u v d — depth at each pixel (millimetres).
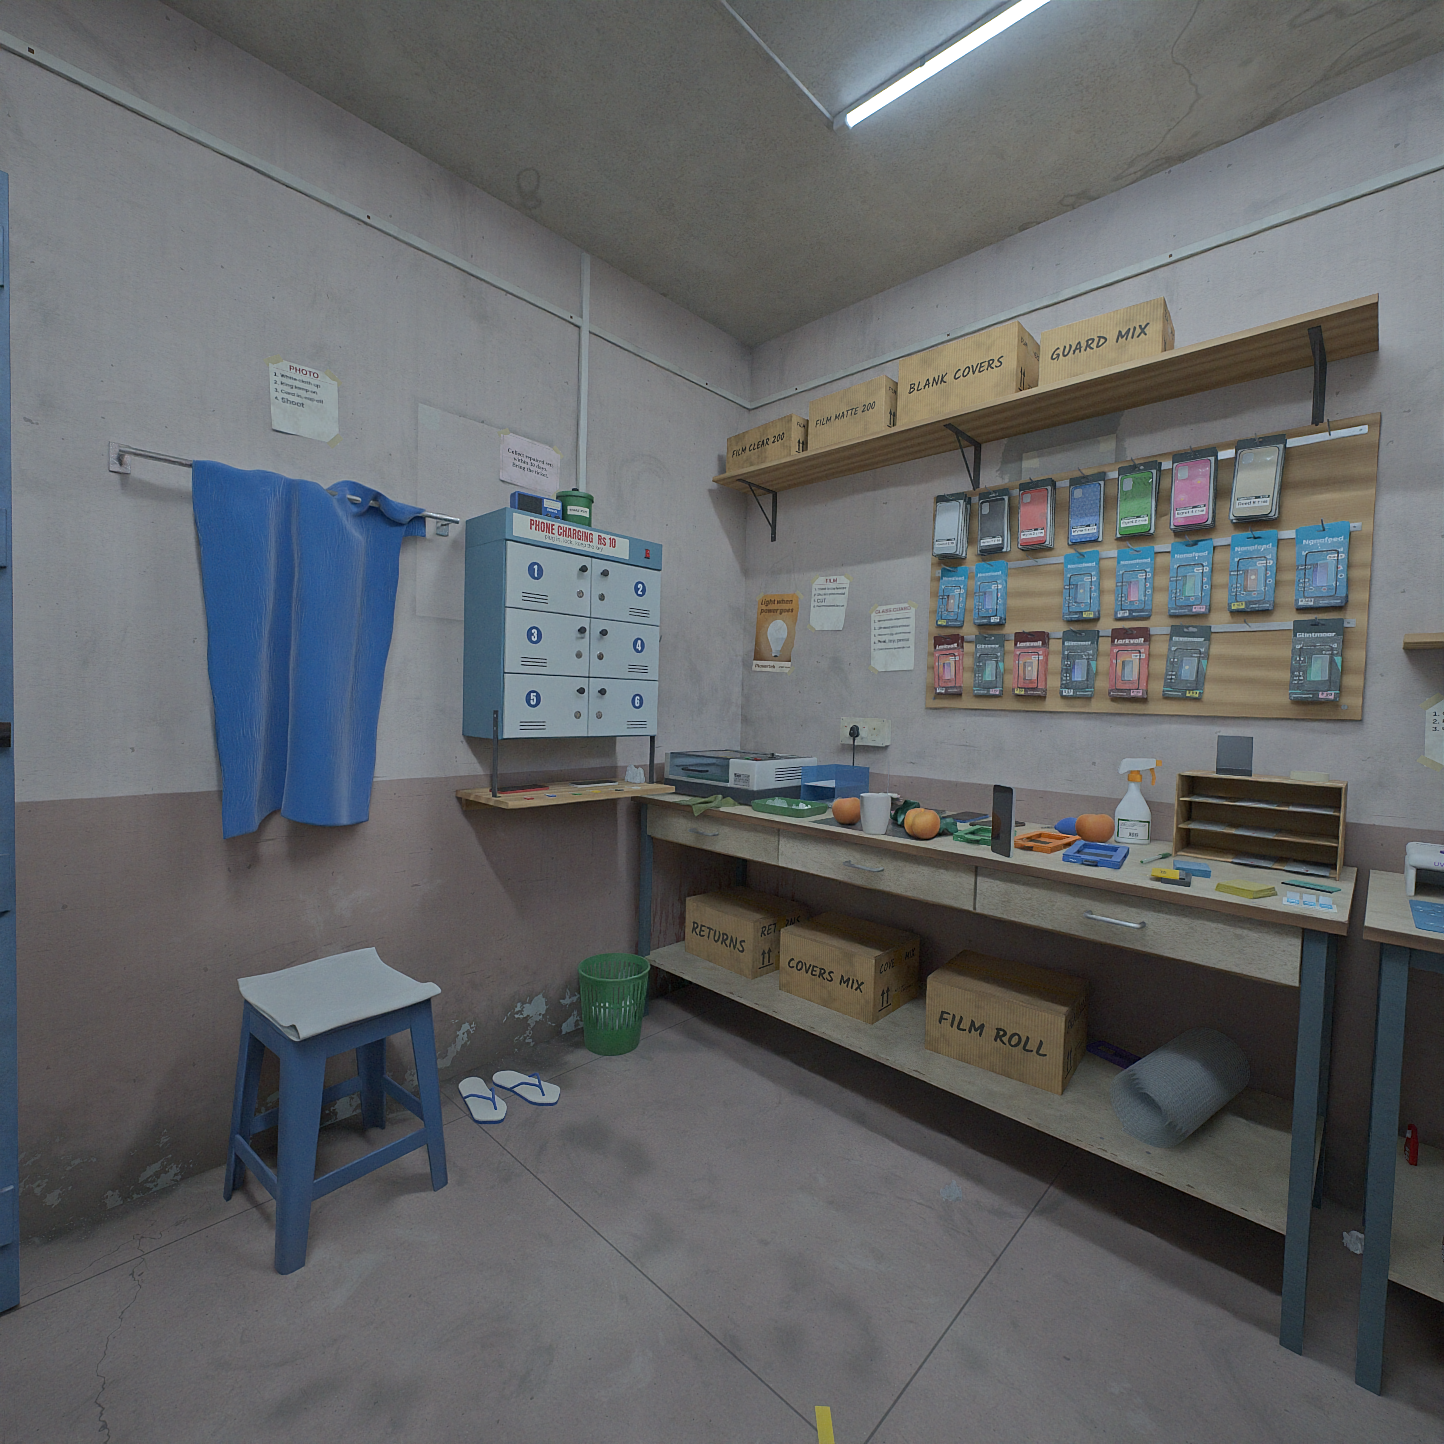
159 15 1494
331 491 1701
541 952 2292
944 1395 1165
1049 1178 1710
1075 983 1861
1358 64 1560
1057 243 2067
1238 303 1772
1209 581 1792
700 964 2445
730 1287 1367
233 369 1617
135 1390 1135
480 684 1979
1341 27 1477
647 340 2492
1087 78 1613
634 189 2006
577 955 2397
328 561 1659
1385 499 1589
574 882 2374
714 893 2625
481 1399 1136
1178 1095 1453
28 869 1410
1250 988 1766
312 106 1707
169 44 1508
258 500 1568
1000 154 1842
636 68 1620
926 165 1886
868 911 2529
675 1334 1262
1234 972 1332
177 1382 1150
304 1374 1170
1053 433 2079
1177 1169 1420
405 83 1678
